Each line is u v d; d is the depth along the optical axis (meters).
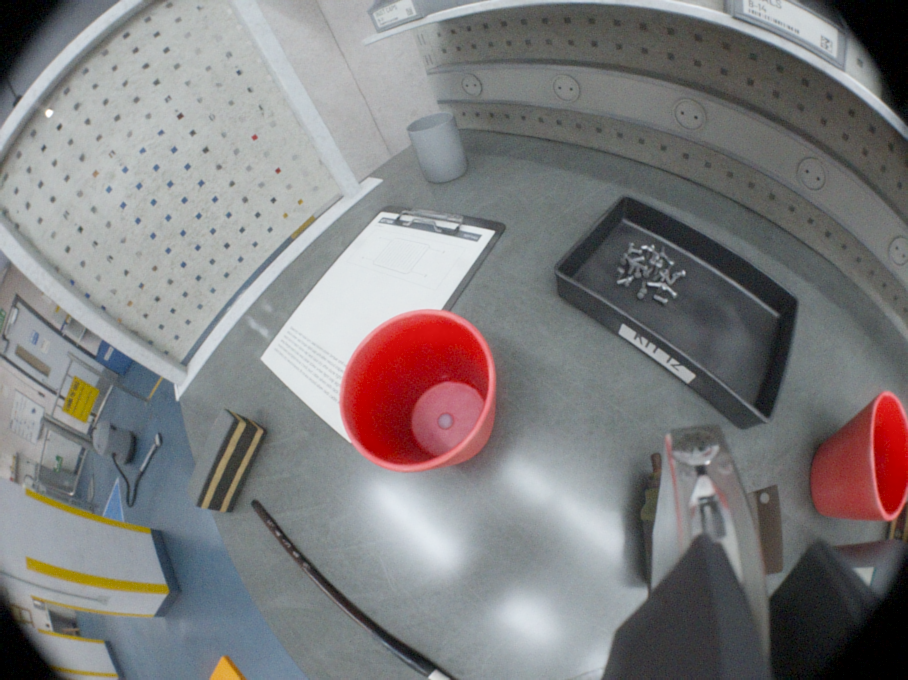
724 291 0.230
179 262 0.361
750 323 0.204
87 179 0.173
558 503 0.202
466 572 0.192
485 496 0.221
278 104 0.349
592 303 0.251
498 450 0.238
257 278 0.500
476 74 0.391
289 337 0.377
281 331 0.389
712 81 0.182
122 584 0.604
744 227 0.258
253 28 0.219
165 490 1.380
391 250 0.402
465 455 0.184
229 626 0.824
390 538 0.222
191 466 1.411
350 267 0.411
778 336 0.180
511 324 0.294
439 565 0.200
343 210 0.510
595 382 0.240
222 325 0.458
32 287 1.161
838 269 0.167
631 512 0.179
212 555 1.064
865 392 0.097
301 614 0.194
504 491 0.219
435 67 0.442
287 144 0.403
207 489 0.240
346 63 0.634
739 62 0.129
